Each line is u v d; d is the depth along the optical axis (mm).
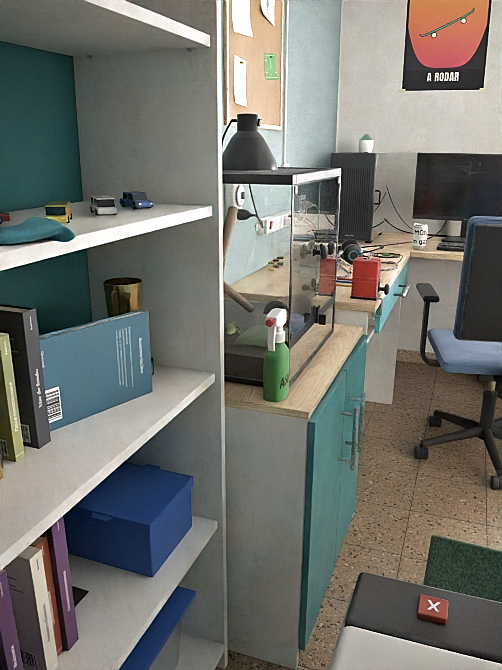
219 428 1181
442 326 3275
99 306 1198
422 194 2918
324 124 2924
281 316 1166
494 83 2840
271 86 2113
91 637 944
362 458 2337
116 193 1109
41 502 723
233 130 1851
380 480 2182
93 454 839
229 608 1392
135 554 1077
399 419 2674
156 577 1082
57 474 786
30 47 955
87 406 949
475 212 2856
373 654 327
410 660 322
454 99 2923
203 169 1034
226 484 1287
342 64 3060
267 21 2002
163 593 1042
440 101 2949
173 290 1126
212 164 1026
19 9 688
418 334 3335
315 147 2809
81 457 830
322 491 1323
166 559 1128
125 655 921
